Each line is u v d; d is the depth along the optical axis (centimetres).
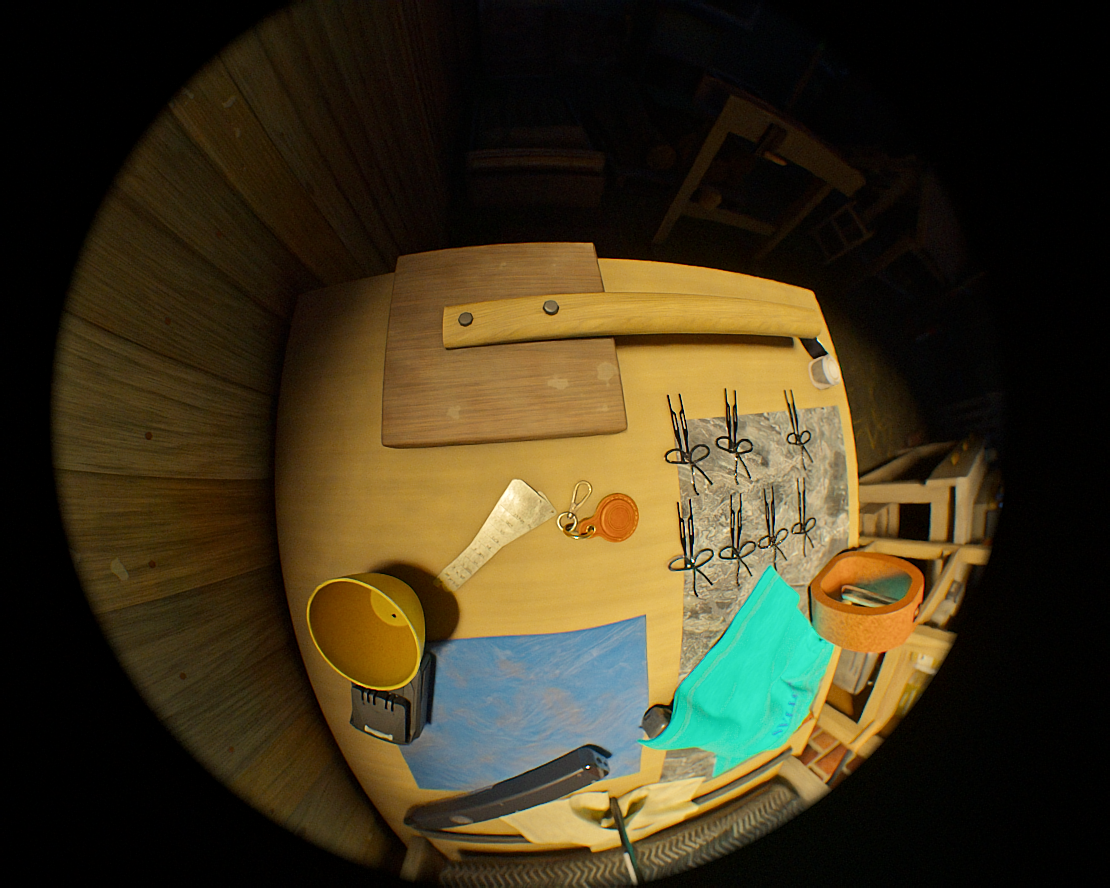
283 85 12.6
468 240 121.9
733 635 20.8
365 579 16.4
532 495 23.6
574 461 24.8
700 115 93.5
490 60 157.9
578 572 23.0
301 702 16.5
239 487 19.5
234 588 15.6
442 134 94.3
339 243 36.1
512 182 111.0
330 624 16.6
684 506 24.2
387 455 24.3
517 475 24.4
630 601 22.5
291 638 20.5
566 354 22.8
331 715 17.9
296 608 20.7
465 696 19.9
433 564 22.7
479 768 17.5
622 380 26.3
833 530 23.8
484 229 123.8
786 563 23.1
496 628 21.7
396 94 42.3
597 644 21.5
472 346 22.4
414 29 35.5
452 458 24.5
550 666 20.9
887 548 45.8
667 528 23.9
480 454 24.6
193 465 13.8
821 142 46.0
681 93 185.3
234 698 9.3
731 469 25.0
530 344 22.8
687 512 24.1
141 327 8.3
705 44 106.4
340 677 19.4
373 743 17.5
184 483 12.9
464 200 128.0
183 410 13.3
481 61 187.7
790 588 21.5
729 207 135.1
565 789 14.4
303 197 25.0
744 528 23.9
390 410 21.5
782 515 24.2
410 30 34.5
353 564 22.2
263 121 13.0
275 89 11.9
